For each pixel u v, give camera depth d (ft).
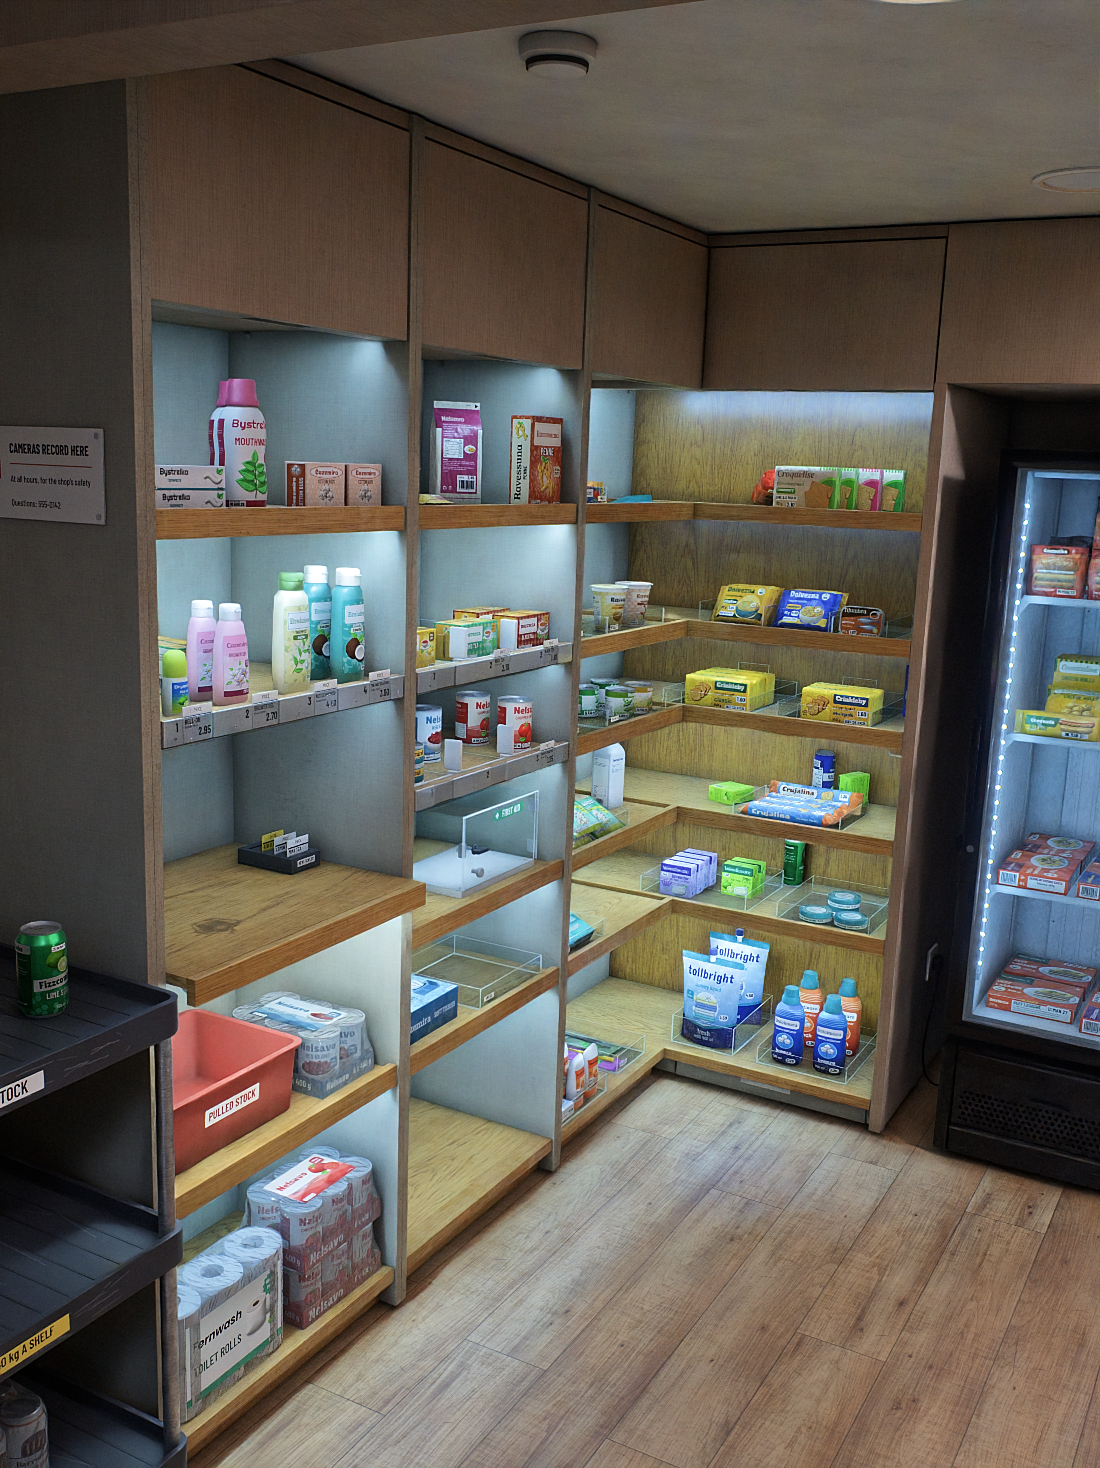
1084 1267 9.849
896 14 5.706
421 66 6.725
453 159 7.967
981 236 10.146
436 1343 8.727
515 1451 7.800
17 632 6.701
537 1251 9.788
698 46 6.240
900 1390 8.446
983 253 10.158
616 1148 11.310
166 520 6.380
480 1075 11.017
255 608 8.664
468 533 10.268
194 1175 7.345
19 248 6.289
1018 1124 11.053
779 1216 10.370
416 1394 8.244
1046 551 10.557
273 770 8.805
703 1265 9.694
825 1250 9.939
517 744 9.918
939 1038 13.321
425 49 6.444
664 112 7.419
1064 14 5.629
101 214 6.020
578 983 13.655
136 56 4.618
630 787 12.881
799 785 12.356
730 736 13.174
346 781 8.532
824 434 12.274
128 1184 6.950
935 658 11.217
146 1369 7.111
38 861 6.892
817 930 11.641
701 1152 11.297
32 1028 6.086
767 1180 10.891
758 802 11.937
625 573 13.387
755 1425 8.088
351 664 7.994
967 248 10.206
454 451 9.616
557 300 9.191
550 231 9.000
